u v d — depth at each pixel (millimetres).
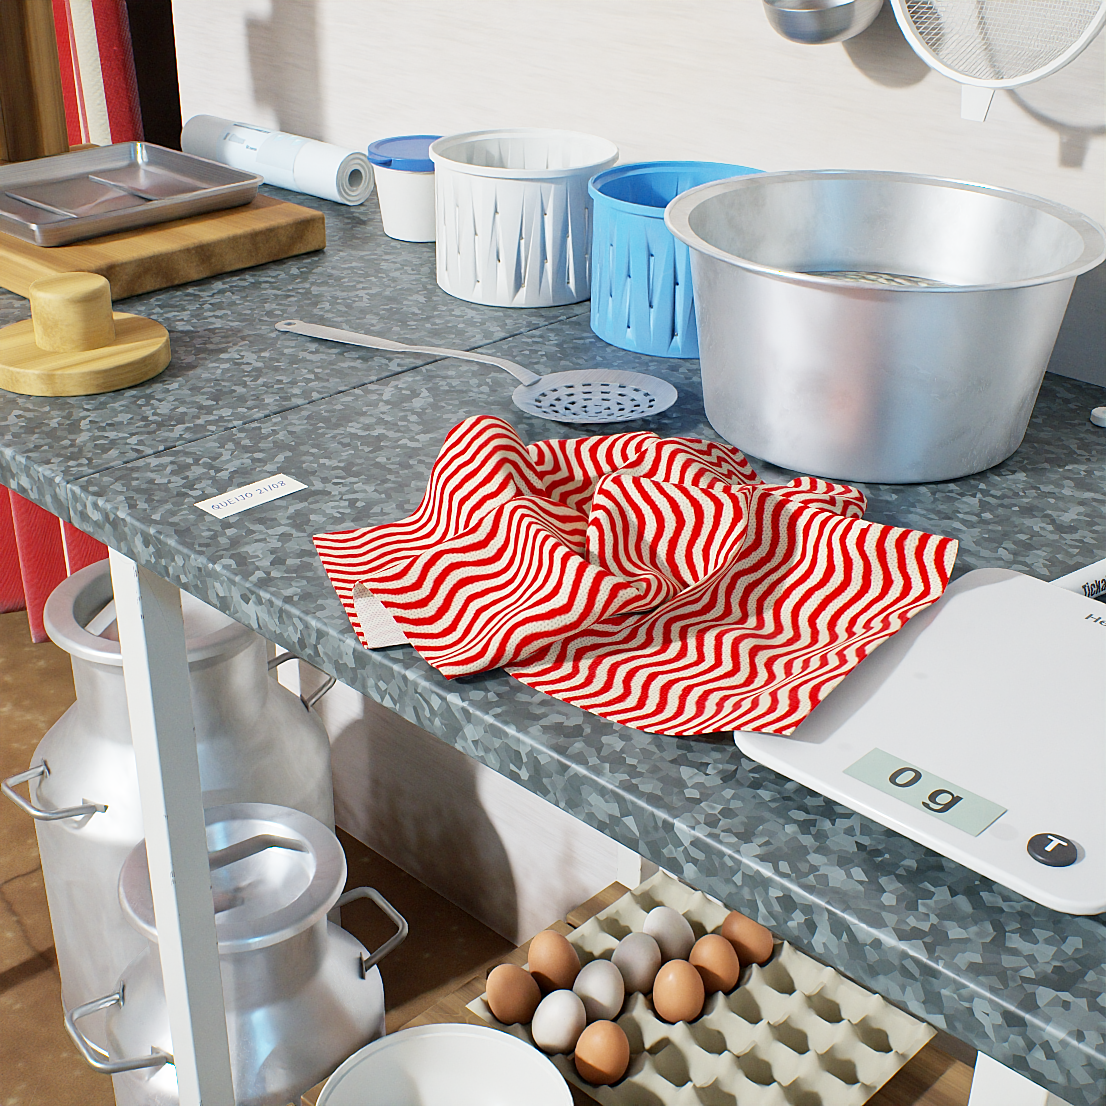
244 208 1317
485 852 1801
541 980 1333
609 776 655
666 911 1368
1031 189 1082
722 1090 1259
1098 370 1090
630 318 1102
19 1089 1611
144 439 961
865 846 615
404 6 1449
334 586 795
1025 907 584
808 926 595
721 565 759
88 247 1210
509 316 1178
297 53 1577
